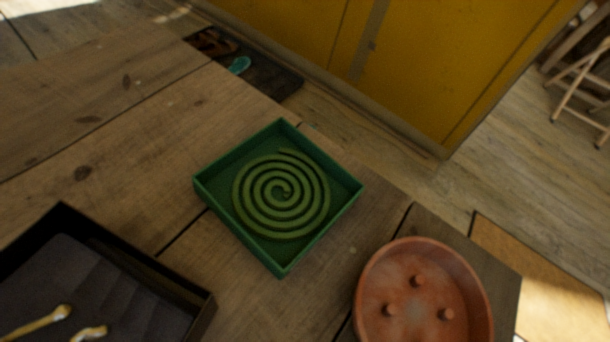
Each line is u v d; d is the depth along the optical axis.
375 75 1.426
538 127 1.968
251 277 0.281
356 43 1.381
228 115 0.401
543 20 0.879
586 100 2.252
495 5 0.939
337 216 0.308
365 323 0.270
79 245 0.214
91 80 0.385
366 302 0.283
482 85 1.140
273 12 1.557
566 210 1.503
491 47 1.031
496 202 1.419
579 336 1.054
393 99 1.450
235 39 1.730
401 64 1.309
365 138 1.484
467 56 1.109
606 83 2.090
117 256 0.239
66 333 0.182
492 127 1.811
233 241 0.299
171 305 0.207
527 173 1.618
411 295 0.296
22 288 0.190
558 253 1.303
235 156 0.345
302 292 0.283
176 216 0.301
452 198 1.371
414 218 0.364
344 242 0.325
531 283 1.156
